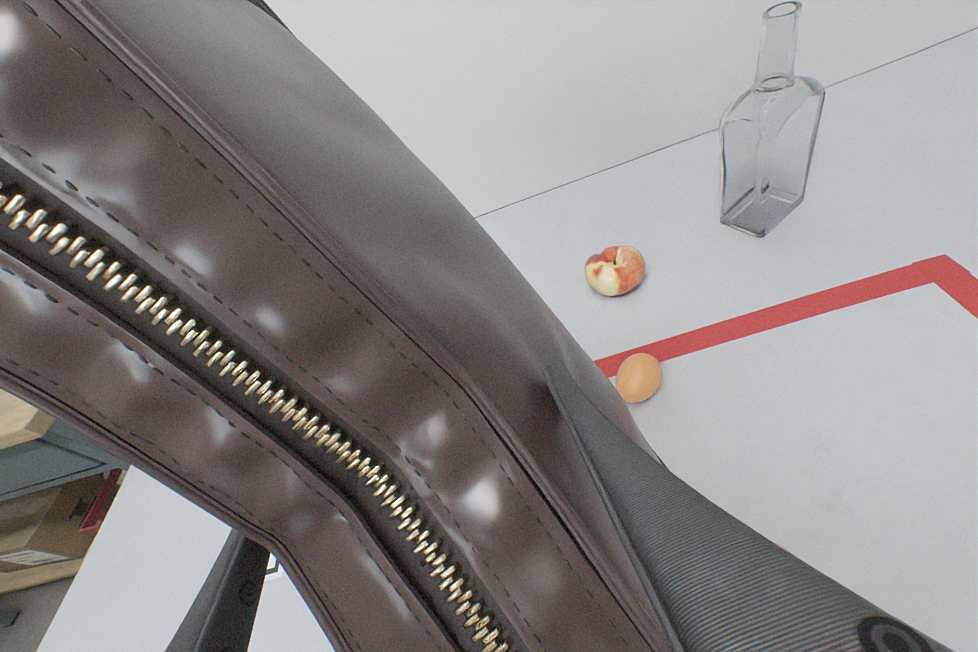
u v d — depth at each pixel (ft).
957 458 1.222
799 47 2.149
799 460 1.340
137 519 2.180
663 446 1.505
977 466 1.200
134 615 1.852
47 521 4.427
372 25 1.939
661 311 1.833
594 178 2.527
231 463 0.258
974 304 1.437
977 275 1.489
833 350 1.497
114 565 2.055
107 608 1.923
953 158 1.787
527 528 0.260
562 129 2.349
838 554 1.183
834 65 2.225
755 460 1.381
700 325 1.731
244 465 0.261
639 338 1.794
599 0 1.939
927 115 1.961
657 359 1.708
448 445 0.268
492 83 2.154
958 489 1.184
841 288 1.618
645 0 1.953
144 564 1.995
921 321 1.459
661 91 2.244
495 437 0.274
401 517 0.273
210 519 2.016
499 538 0.258
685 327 1.749
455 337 0.282
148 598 1.878
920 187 1.758
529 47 2.051
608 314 1.920
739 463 1.392
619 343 1.813
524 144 2.393
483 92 2.181
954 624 1.052
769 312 1.660
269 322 0.235
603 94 2.233
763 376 1.527
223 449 0.252
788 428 1.402
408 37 1.983
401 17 1.926
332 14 1.898
